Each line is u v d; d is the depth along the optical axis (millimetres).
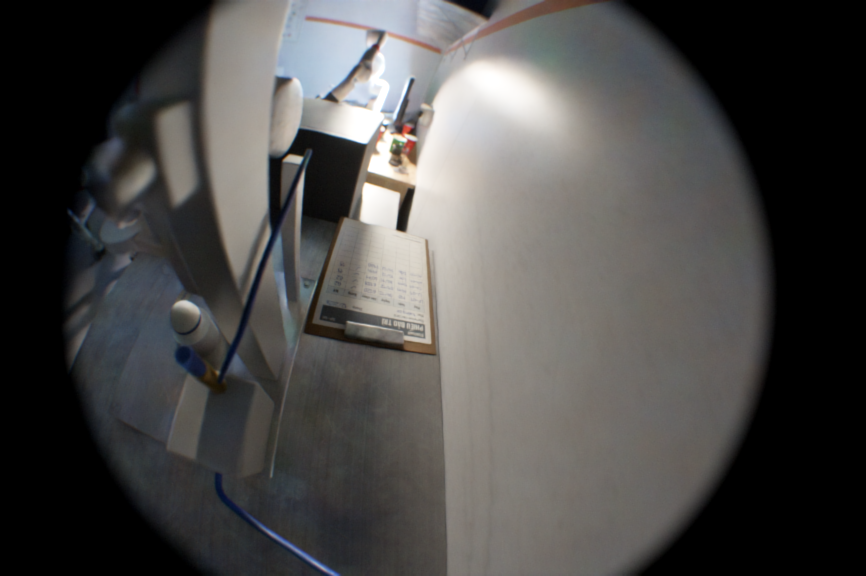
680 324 95
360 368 357
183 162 57
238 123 76
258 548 150
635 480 87
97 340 170
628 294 137
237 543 142
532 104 285
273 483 212
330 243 489
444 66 1352
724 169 62
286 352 314
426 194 829
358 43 1507
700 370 75
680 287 98
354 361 360
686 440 69
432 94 1503
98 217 846
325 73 1714
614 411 124
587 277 177
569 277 197
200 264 112
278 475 221
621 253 147
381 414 325
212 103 53
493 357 281
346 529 208
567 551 99
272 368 253
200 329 238
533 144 277
